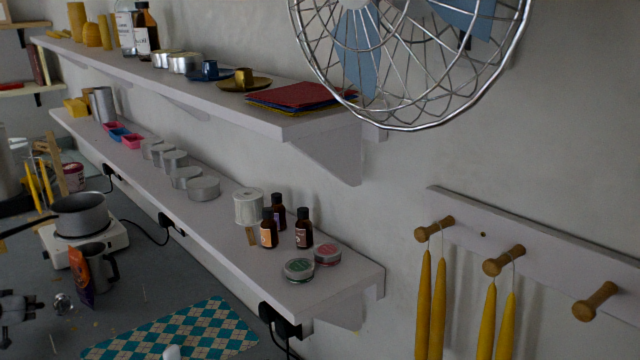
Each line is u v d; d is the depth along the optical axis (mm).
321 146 733
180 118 1440
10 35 2566
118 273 1480
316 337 1134
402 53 699
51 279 1578
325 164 749
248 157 1164
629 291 512
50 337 1232
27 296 1277
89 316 1395
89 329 1342
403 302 848
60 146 2854
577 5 498
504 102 592
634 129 487
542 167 576
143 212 2018
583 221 554
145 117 1697
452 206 674
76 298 1477
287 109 682
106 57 1298
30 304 1296
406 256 810
